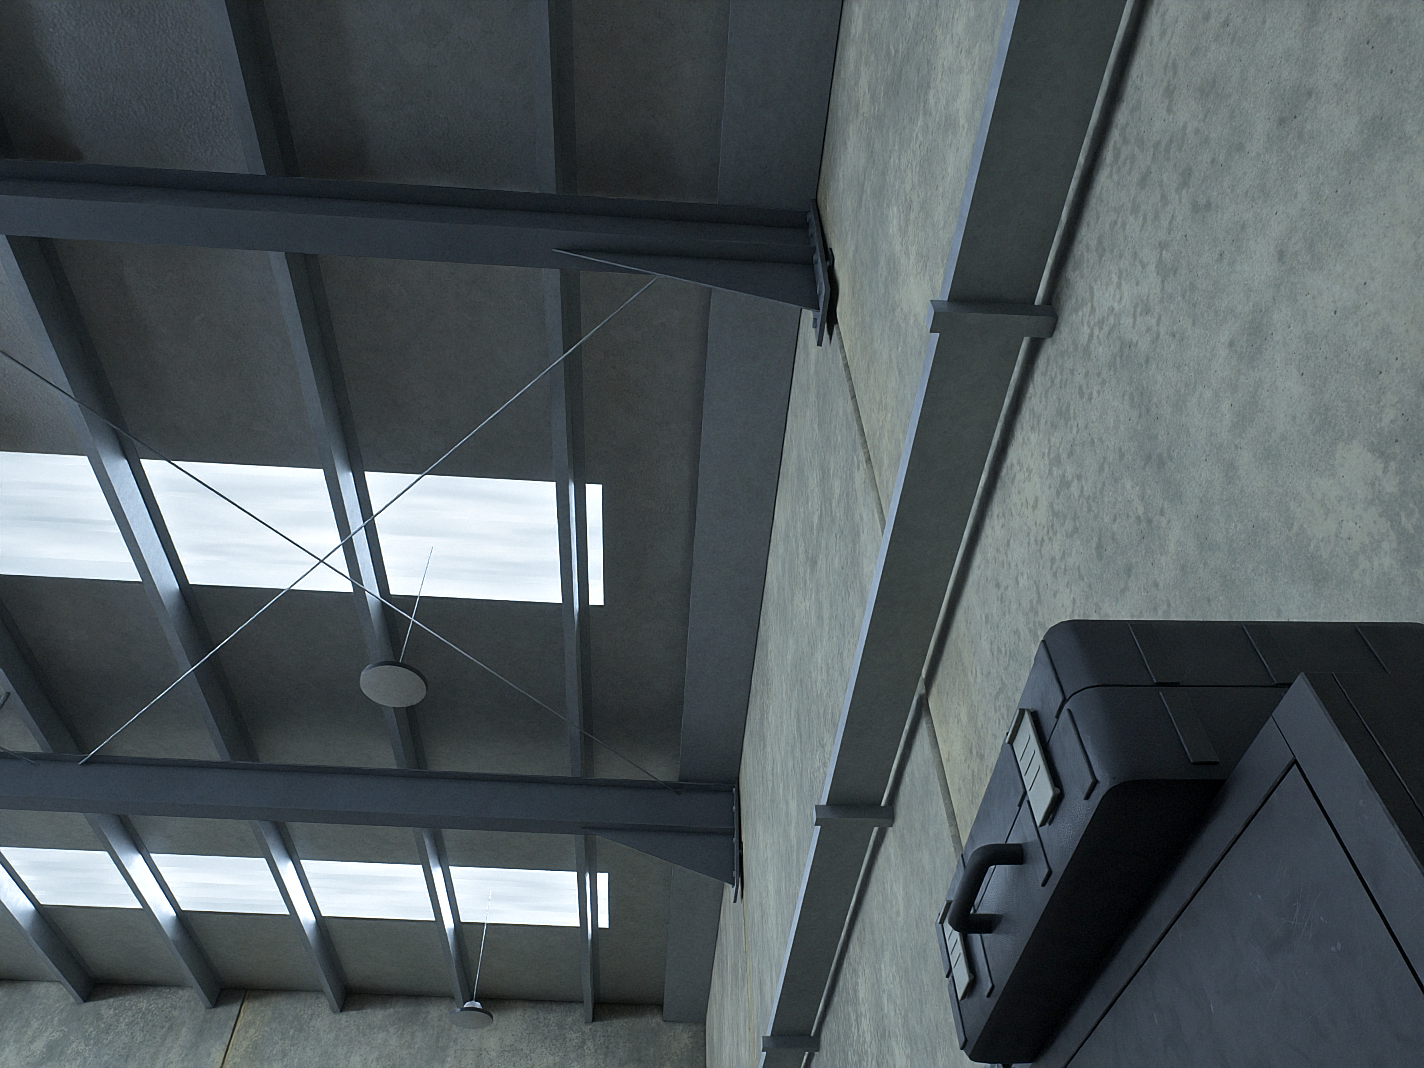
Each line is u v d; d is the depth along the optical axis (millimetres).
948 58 2352
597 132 4306
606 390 5181
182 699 6905
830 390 3829
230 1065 9357
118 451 5422
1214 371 1183
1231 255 1155
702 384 5150
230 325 4954
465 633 6424
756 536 5627
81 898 8810
